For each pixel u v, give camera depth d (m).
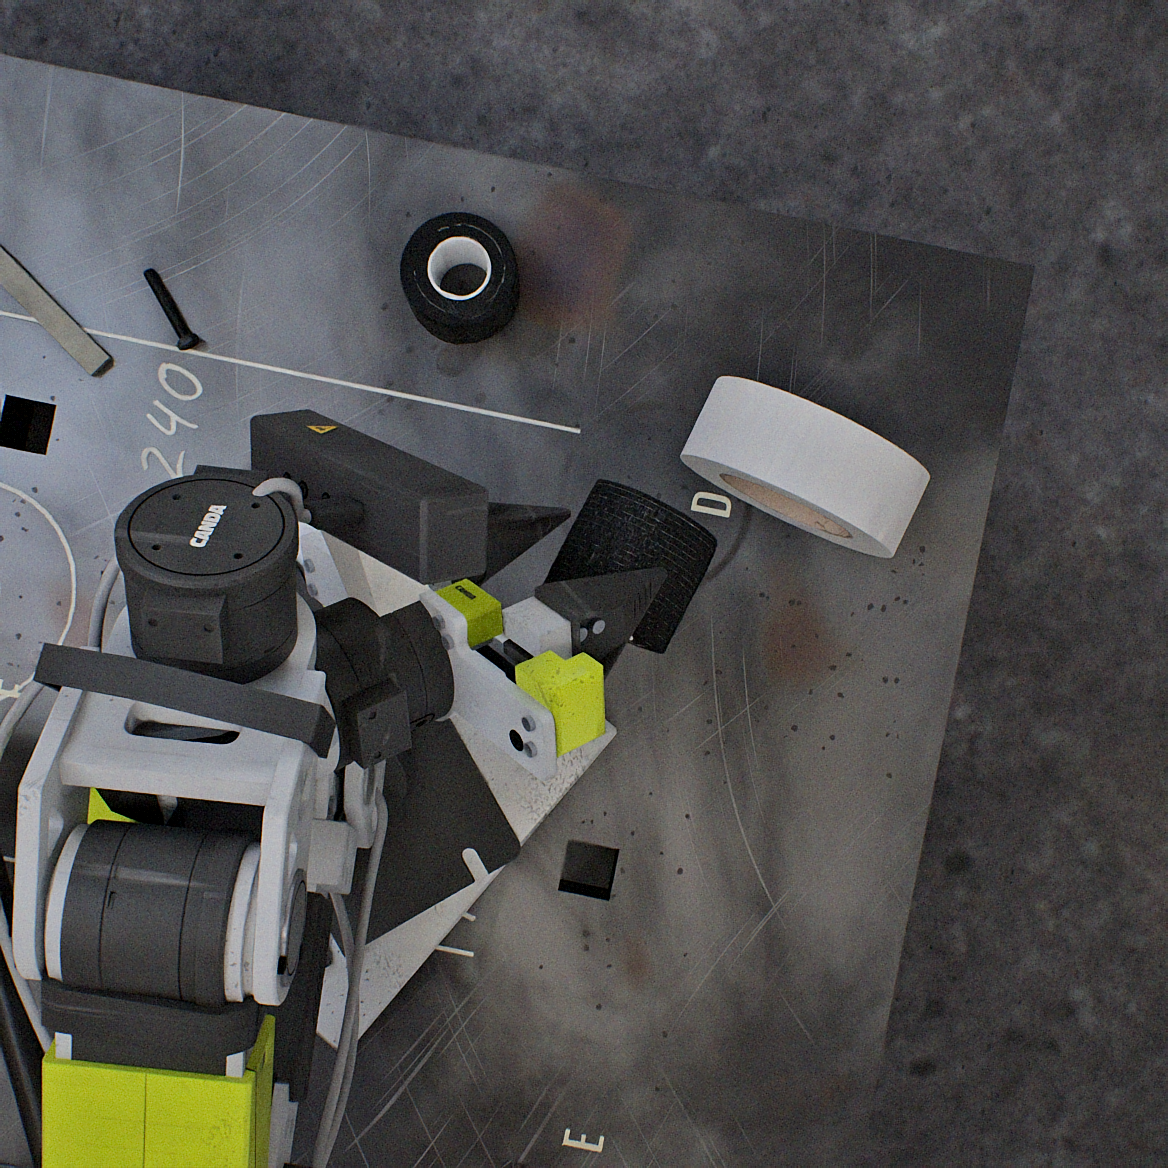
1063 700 1.694
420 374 0.878
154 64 1.711
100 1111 0.552
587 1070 0.867
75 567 0.874
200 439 0.876
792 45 1.715
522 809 0.857
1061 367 1.705
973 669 1.695
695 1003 0.868
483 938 0.869
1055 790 1.691
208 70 1.711
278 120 0.882
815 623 0.875
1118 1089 1.681
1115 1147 1.679
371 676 0.612
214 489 0.566
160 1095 0.550
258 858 0.539
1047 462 1.702
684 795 0.872
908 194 1.710
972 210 1.710
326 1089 0.866
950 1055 1.682
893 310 0.880
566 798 0.871
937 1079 1.681
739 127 1.712
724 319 0.880
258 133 0.882
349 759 0.620
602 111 1.711
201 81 1.710
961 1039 1.682
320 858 0.686
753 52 1.714
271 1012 0.672
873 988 0.869
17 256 0.879
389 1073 0.866
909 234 1.709
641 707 0.873
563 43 1.714
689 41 1.714
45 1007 0.536
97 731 0.542
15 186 0.880
